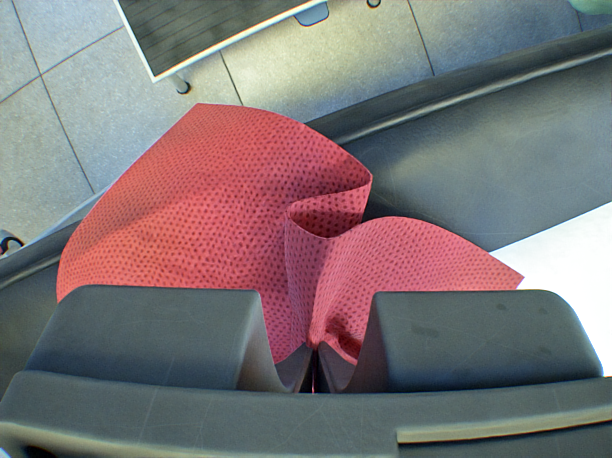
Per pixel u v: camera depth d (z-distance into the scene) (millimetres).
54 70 827
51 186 922
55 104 855
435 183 155
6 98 842
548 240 164
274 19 611
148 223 163
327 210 140
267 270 160
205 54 627
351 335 158
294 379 86
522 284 171
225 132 174
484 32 821
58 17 785
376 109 167
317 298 123
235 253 161
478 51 836
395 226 136
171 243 160
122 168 913
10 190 921
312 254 119
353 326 148
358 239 127
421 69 851
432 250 151
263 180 158
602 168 153
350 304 145
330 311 146
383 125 155
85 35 805
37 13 778
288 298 159
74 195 931
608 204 158
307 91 865
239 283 161
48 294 172
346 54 839
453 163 153
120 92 853
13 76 824
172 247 160
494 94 151
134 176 181
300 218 139
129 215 167
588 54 144
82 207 509
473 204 158
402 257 146
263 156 160
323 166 155
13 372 185
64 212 945
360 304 146
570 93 146
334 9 806
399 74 855
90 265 160
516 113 149
